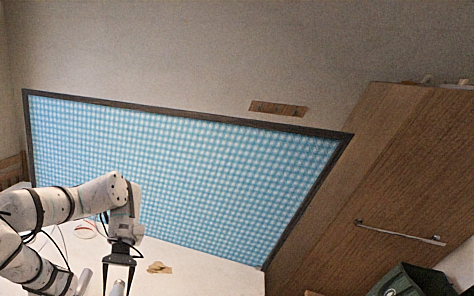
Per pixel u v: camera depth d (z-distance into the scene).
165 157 1.609
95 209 0.794
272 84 1.963
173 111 1.428
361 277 1.682
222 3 1.834
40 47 2.490
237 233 1.686
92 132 1.715
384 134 1.346
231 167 1.487
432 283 1.412
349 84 1.801
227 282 1.628
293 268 1.845
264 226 1.592
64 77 2.553
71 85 2.568
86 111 1.654
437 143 1.221
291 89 1.935
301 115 1.982
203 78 2.113
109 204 0.756
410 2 1.521
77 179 1.969
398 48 1.630
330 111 1.915
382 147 1.321
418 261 1.508
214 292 1.549
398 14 1.561
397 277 1.401
